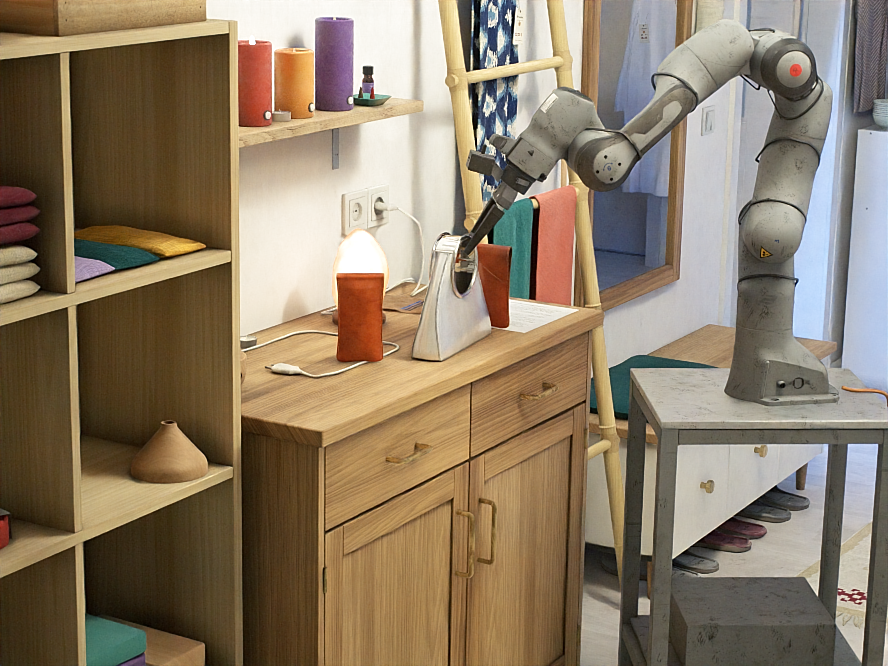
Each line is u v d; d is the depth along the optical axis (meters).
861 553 5.170
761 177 3.735
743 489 5.149
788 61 3.588
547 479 3.953
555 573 4.048
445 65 4.303
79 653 2.940
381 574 3.432
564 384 3.945
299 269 3.922
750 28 6.622
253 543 3.299
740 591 4.029
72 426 2.852
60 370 2.839
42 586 2.948
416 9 4.167
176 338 3.220
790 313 3.802
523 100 4.638
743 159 6.728
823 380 3.825
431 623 3.615
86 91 3.211
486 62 4.305
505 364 3.673
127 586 3.390
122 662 3.079
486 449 3.694
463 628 3.715
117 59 3.164
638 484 4.074
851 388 3.887
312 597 3.257
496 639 3.856
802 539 5.280
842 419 3.707
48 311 2.769
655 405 3.777
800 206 3.710
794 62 3.588
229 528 3.244
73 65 3.214
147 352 3.258
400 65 4.143
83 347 3.330
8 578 2.982
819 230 6.639
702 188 5.653
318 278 3.986
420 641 3.588
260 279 3.810
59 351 2.832
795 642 3.870
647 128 3.579
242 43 3.508
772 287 3.776
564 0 4.747
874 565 3.776
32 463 2.906
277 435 3.206
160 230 3.191
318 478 3.200
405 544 3.490
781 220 3.673
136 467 3.144
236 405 3.195
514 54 4.407
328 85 3.754
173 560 3.323
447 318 3.610
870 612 3.800
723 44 3.620
